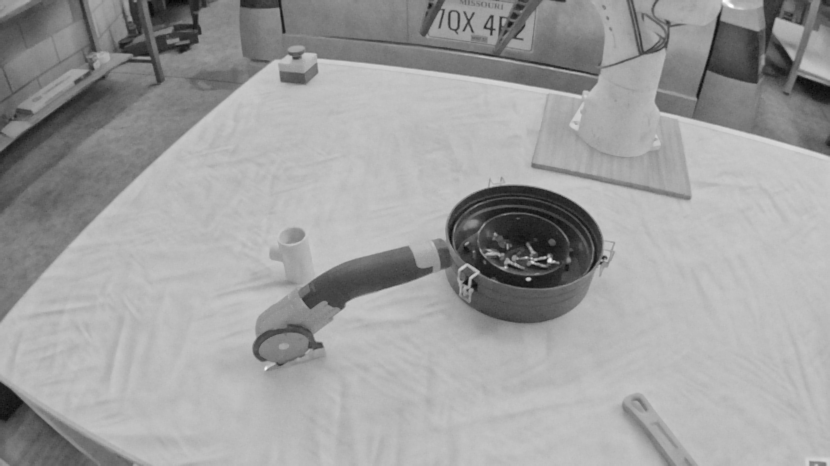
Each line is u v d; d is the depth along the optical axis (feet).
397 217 2.742
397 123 3.439
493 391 1.974
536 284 2.233
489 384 1.998
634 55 2.672
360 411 1.917
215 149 3.259
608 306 2.274
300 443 1.810
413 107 3.598
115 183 7.190
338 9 4.892
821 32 9.776
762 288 2.307
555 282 2.300
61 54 8.988
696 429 1.777
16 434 4.098
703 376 1.959
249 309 2.289
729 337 2.099
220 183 2.986
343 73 4.030
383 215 2.754
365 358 2.100
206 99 9.025
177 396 1.940
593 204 2.809
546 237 2.507
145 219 2.756
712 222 2.689
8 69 7.832
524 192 2.563
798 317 2.148
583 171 2.974
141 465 1.727
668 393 1.915
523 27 4.440
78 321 2.206
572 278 2.402
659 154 3.122
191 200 2.873
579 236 2.430
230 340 2.160
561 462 1.731
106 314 2.245
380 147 3.228
